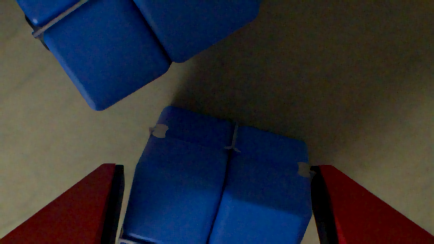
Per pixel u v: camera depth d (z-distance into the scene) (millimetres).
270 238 145
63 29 128
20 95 180
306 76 165
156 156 145
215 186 141
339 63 162
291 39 161
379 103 165
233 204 142
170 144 152
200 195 142
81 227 140
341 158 174
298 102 168
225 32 124
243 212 142
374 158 173
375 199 149
